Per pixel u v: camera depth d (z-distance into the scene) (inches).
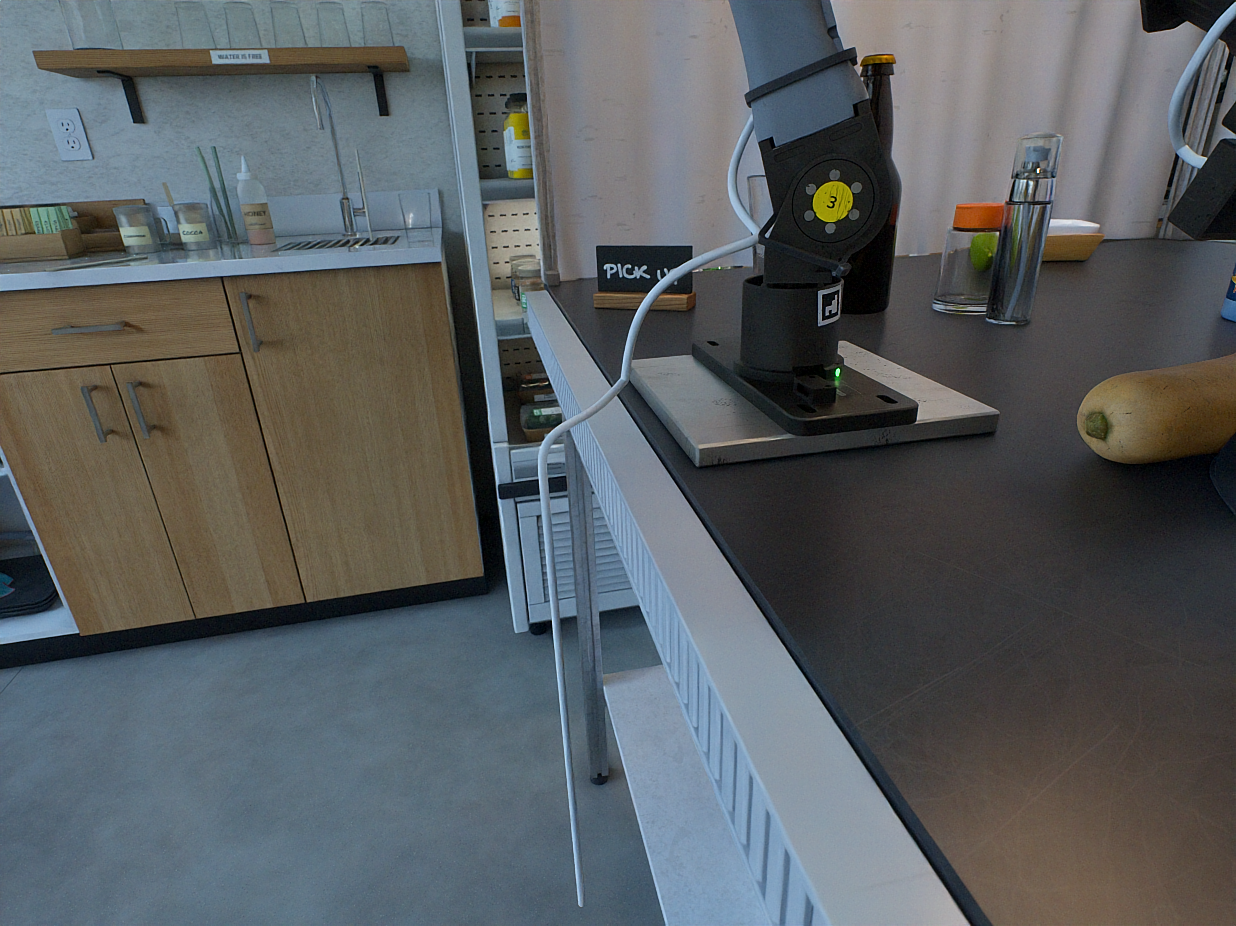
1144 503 12.42
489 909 43.13
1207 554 10.82
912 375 18.18
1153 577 10.32
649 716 45.23
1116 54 40.39
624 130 36.98
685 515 12.94
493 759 54.03
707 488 13.69
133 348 56.00
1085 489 13.01
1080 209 43.77
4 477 76.58
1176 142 14.83
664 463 15.22
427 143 73.49
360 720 58.44
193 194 70.69
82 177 68.16
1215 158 13.29
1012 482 13.40
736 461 14.65
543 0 33.90
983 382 19.11
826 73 14.23
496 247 73.35
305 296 57.29
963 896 6.10
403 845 47.46
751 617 10.01
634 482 14.36
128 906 44.25
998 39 38.80
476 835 47.95
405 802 50.68
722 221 40.11
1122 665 8.62
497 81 67.55
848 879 6.35
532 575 63.11
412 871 45.68
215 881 45.58
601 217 38.19
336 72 68.73
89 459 58.48
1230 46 13.01
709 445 14.41
